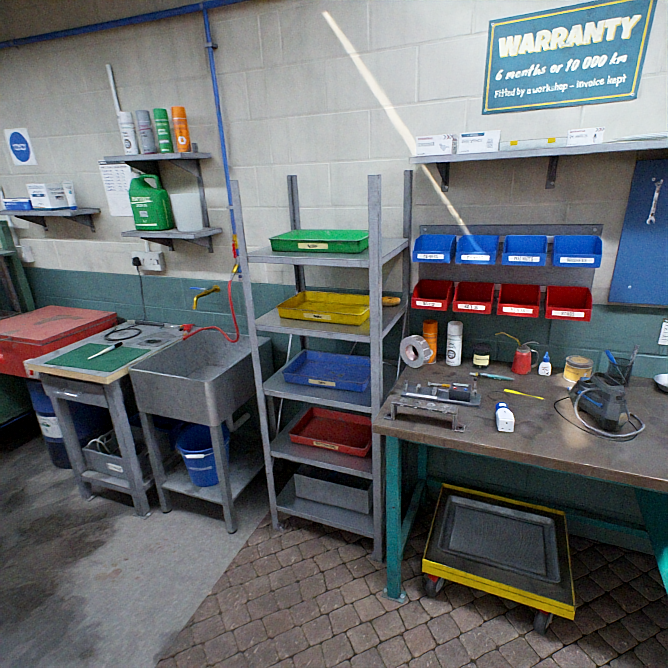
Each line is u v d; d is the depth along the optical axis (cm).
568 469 137.3
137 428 273.4
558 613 168.3
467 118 175.8
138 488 240.2
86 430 286.9
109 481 249.0
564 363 194.1
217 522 239.9
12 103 264.7
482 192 182.7
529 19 157.7
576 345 189.6
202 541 228.4
